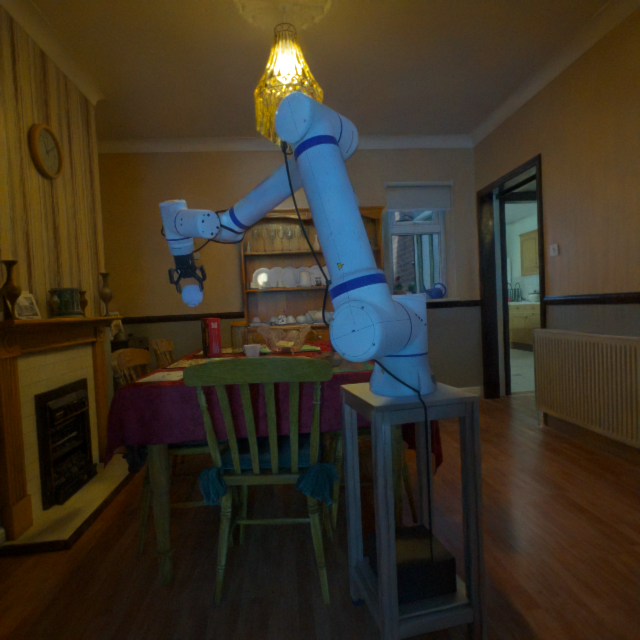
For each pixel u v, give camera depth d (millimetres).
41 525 1972
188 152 3963
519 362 6492
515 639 1227
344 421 1373
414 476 2416
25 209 2136
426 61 2835
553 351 2920
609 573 1495
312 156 1134
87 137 2893
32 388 2095
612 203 2509
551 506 1993
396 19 2401
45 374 2215
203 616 1383
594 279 2686
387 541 1107
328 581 1528
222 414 1494
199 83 2967
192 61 2704
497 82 3156
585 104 2683
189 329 4015
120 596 1502
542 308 3210
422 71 2955
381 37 2556
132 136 3782
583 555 1606
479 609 1176
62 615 1420
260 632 1302
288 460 1457
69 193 2600
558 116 2942
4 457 1832
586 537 1724
